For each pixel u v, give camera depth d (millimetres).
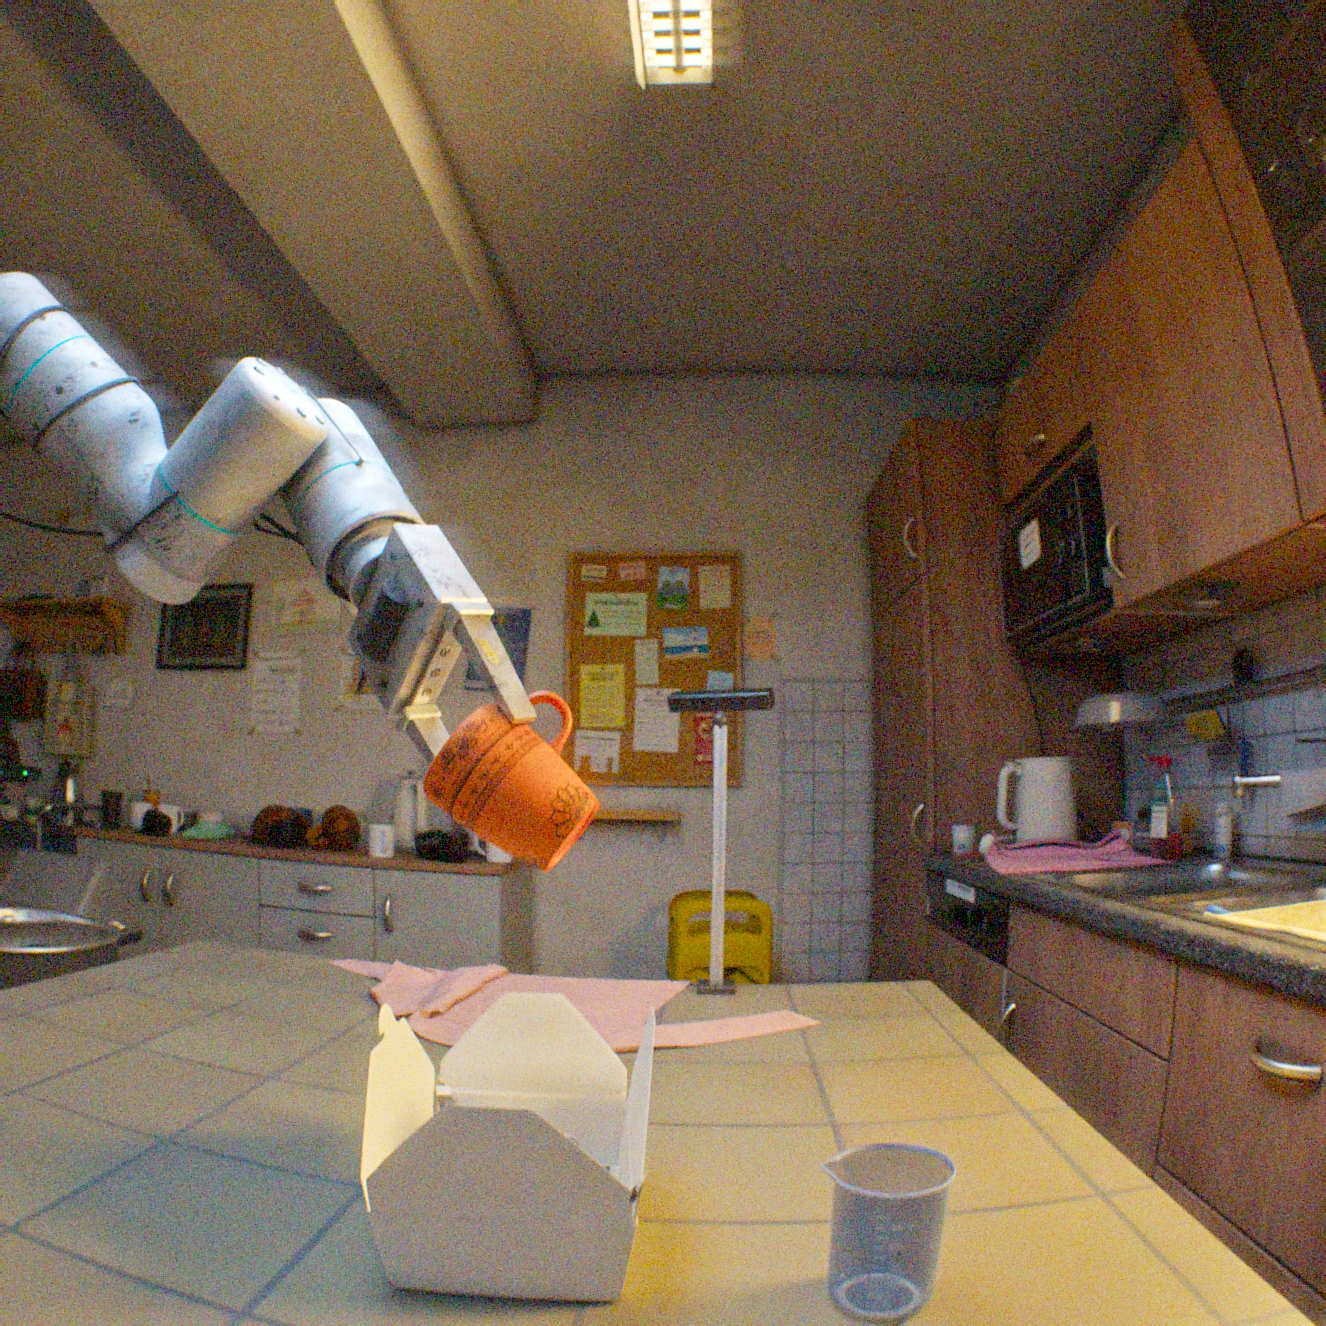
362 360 2843
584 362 2920
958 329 2549
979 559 2097
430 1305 393
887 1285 376
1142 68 1305
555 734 2822
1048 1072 1136
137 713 2960
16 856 1902
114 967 1074
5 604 2890
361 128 1435
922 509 2129
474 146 1758
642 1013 1101
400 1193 404
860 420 2900
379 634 594
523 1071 627
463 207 1960
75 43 1211
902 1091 768
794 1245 478
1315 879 984
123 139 1542
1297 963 574
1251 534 990
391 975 1206
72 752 2894
